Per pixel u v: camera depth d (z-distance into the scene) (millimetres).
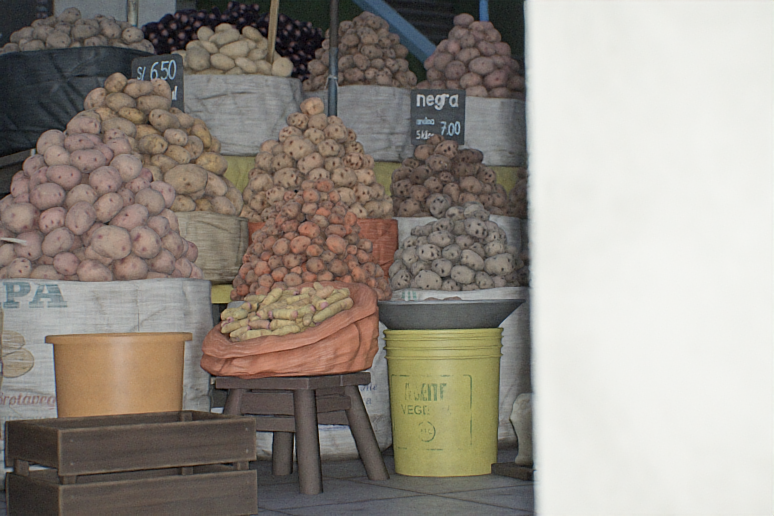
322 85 5702
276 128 5305
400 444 3787
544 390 1097
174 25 5878
